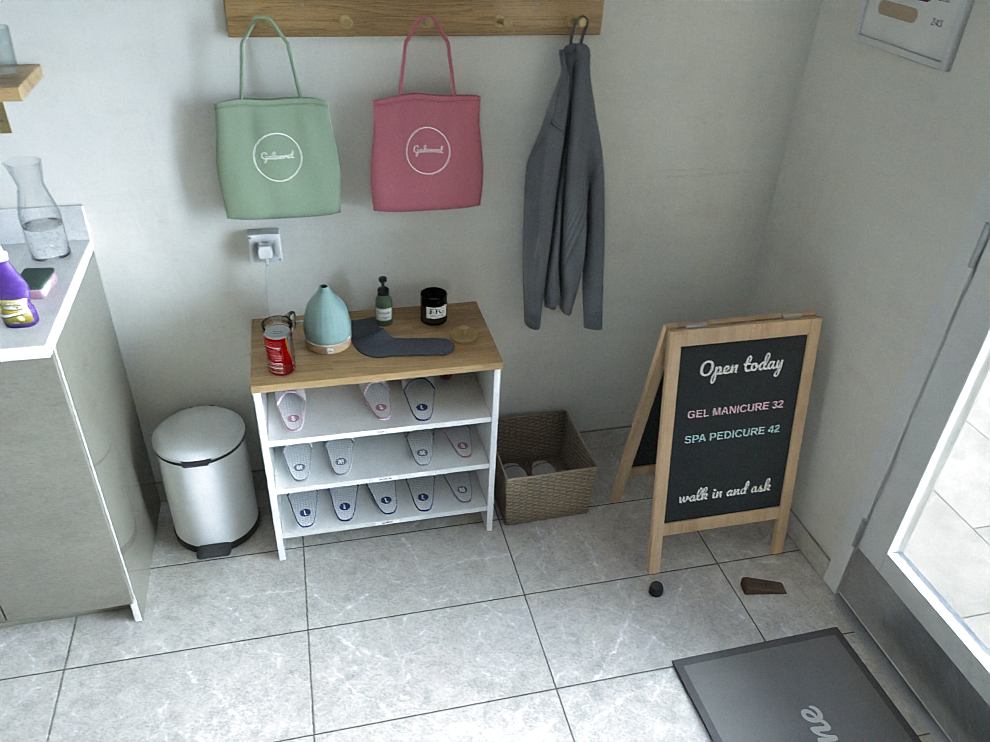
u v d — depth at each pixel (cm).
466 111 196.8
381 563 232.2
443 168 202.8
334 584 225.0
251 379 197.9
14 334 161.1
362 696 196.2
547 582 228.6
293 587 223.6
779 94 221.5
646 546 241.9
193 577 225.2
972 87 166.1
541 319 245.3
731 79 215.8
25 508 181.4
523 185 219.0
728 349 208.7
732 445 221.5
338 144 201.0
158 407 231.4
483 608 220.0
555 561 235.4
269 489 215.8
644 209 232.0
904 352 192.8
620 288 245.7
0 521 181.8
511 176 216.7
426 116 194.9
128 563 203.4
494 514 250.8
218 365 228.3
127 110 185.4
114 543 193.4
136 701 192.7
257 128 187.1
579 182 205.1
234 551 233.8
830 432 224.1
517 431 264.5
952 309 176.5
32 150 185.4
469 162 204.1
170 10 176.1
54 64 176.7
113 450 199.9
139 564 214.5
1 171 186.4
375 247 219.1
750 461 225.2
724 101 218.9
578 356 256.7
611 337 255.5
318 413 218.6
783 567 237.0
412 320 225.1
